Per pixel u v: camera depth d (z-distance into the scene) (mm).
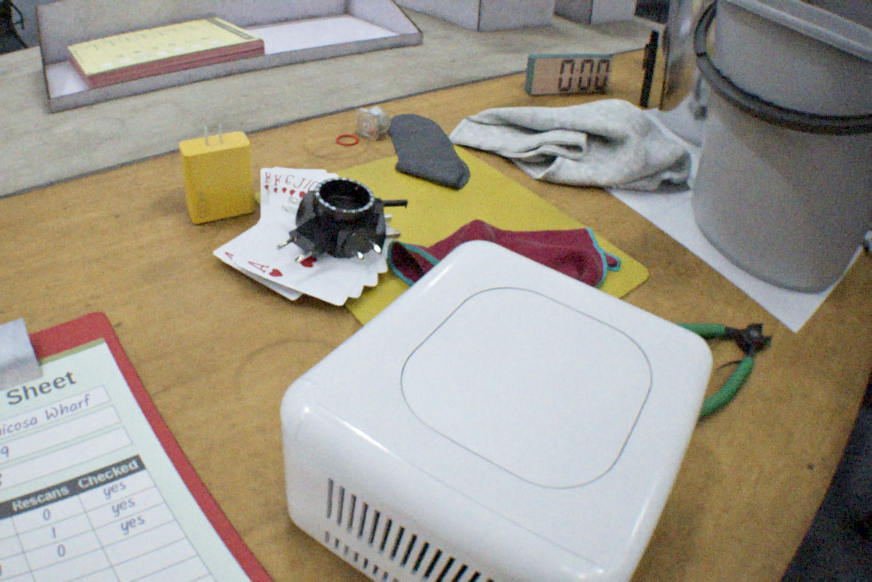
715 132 442
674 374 206
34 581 202
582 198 547
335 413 203
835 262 351
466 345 233
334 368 224
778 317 359
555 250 433
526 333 238
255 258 435
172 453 294
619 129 561
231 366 363
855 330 321
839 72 285
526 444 185
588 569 134
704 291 403
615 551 138
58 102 763
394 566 199
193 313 409
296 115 735
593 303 253
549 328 240
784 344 330
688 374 205
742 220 410
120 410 318
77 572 213
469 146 654
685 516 227
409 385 216
